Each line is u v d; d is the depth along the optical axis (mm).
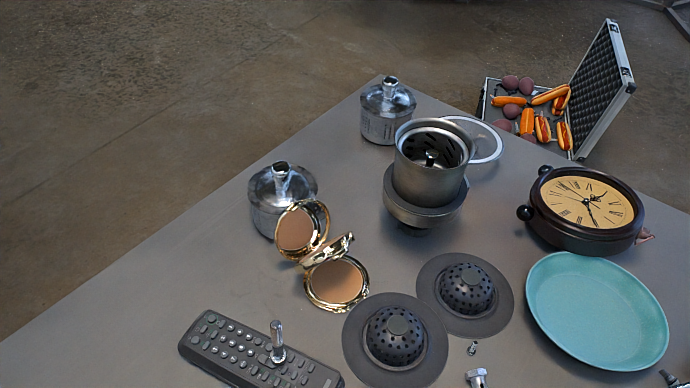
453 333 508
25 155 1677
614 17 2611
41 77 2006
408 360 475
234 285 540
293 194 557
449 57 2250
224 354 456
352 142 720
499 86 1975
